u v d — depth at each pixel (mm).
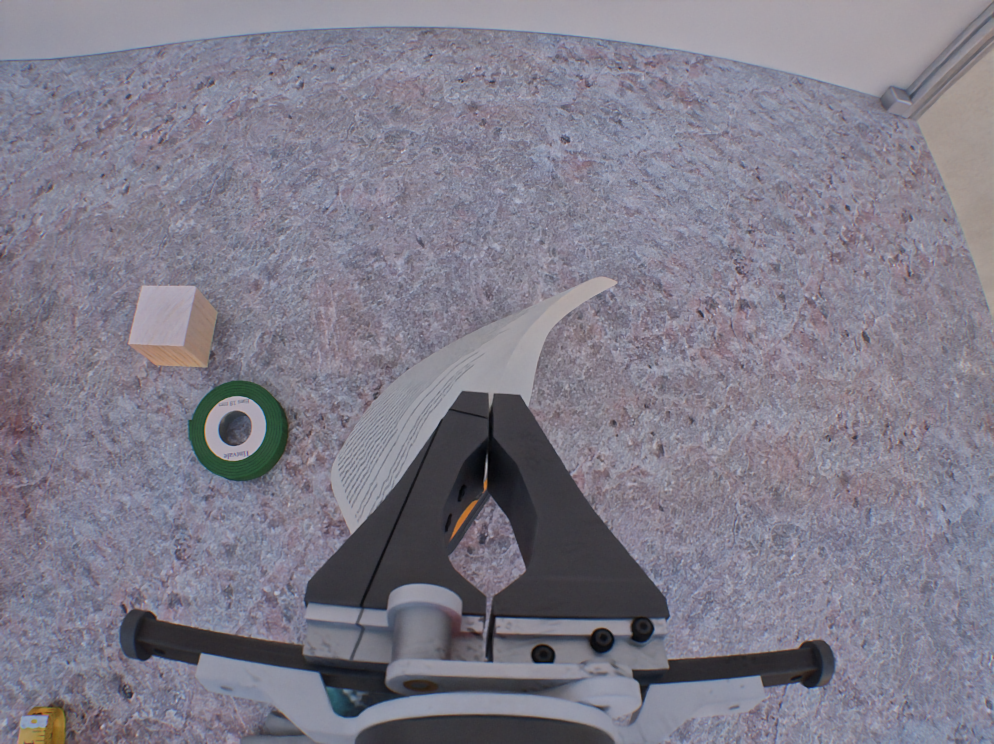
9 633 341
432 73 542
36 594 353
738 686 116
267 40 543
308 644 112
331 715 105
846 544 433
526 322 254
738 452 449
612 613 122
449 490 148
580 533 140
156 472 397
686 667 120
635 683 100
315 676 111
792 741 378
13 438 388
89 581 364
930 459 466
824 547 431
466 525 400
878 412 475
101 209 461
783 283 505
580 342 464
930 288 531
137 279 443
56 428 396
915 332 509
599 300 478
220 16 511
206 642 113
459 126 522
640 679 118
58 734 318
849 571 426
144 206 466
